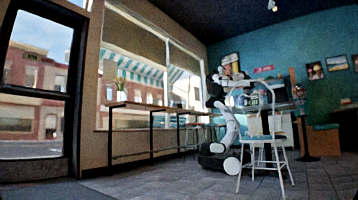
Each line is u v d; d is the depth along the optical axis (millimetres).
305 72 3808
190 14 3958
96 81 2305
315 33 3745
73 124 2082
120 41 2839
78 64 2224
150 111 2929
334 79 3428
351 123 3126
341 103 3255
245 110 1843
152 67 3398
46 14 1988
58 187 1544
